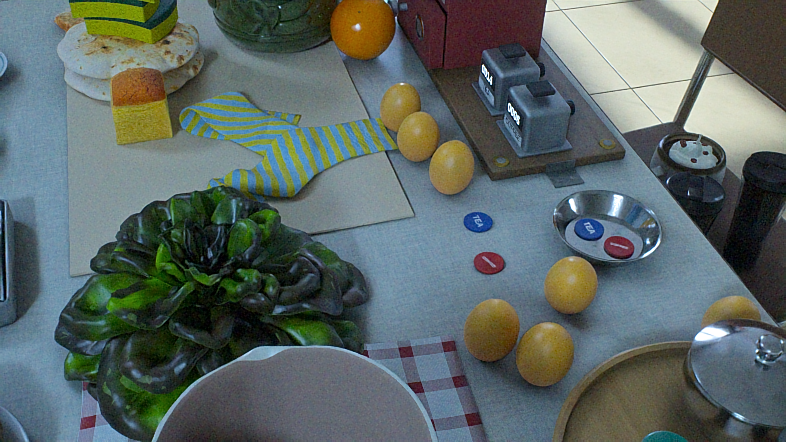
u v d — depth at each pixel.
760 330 0.613
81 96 0.974
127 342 0.641
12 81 1.000
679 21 2.679
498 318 0.671
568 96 0.983
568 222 0.831
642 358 0.679
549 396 0.683
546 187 0.878
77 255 0.783
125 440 0.641
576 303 0.719
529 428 0.660
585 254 0.773
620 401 0.650
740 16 1.256
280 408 0.484
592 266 0.794
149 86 0.887
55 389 0.676
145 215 0.718
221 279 0.705
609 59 2.499
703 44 1.327
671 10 2.731
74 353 0.682
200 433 0.452
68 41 0.976
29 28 1.091
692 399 0.600
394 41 1.089
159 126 0.909
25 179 0.868
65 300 0.746
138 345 0.638
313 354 0.465
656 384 0.663
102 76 0.940
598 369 0.658
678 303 0.762
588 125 0.941
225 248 0.686
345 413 0.480
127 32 0.968
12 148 0.905
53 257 0.786
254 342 0.650
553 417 0.668
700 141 1.260
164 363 0.638
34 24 1.099
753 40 1.239
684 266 0.797
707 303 0.763
